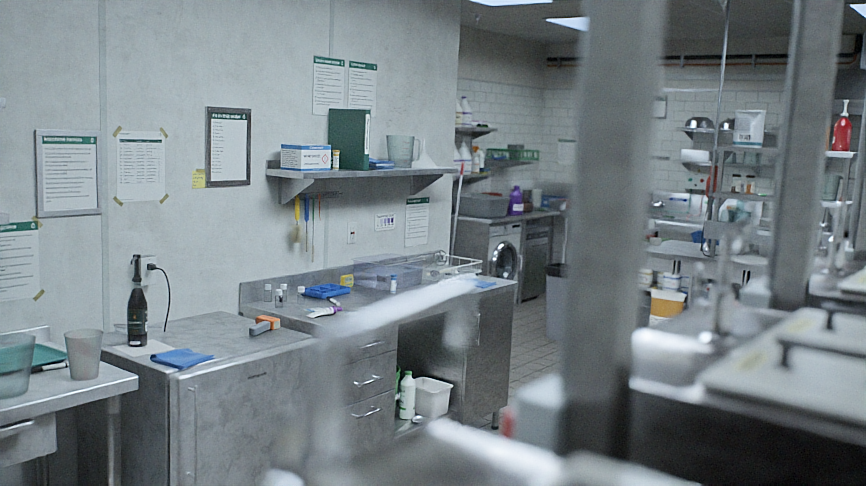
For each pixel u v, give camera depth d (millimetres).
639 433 913
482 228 7380
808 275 1390
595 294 769
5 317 2849
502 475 657
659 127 8350
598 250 763
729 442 851
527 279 8061
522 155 8347
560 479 614
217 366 2773
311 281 4024
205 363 2799
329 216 4098
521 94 8762
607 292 761
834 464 790
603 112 747
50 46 2858
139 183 3207
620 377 772
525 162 8428
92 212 3050
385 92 4325
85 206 3031
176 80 3286
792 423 811
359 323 503
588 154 760
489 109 8297
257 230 3728
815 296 1507
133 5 3093
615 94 738
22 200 2846
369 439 3654
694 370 976
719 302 1092
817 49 1335
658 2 735
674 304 5824
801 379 900
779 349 942
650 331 1159
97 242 3095
